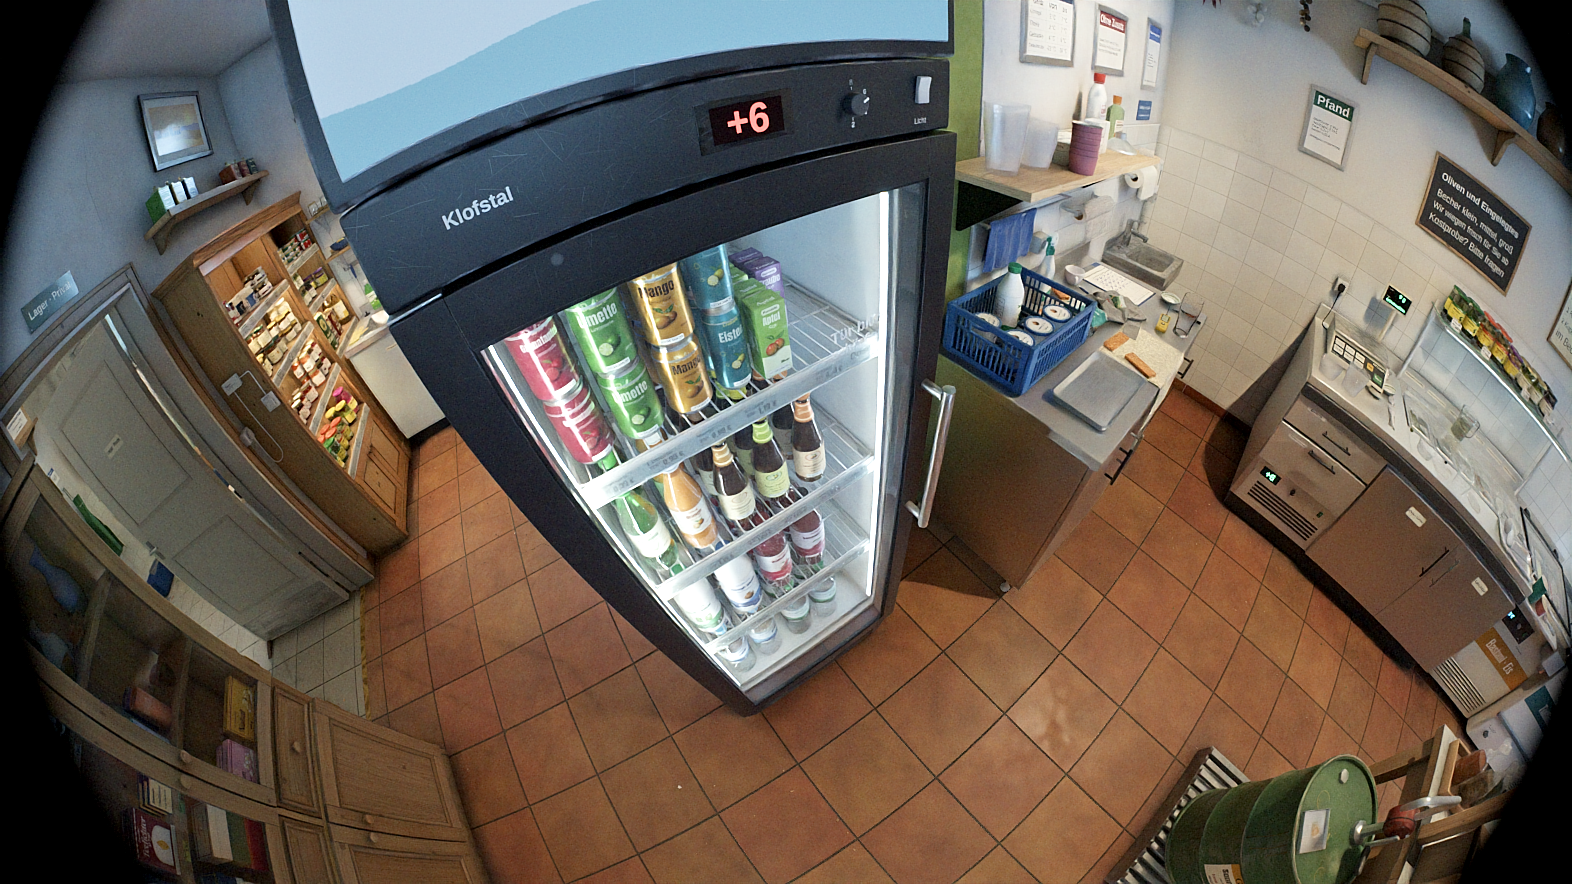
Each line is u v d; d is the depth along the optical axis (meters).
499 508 2.178
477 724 1.330
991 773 1.158
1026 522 1.343
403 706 1.332
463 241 0.265
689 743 1.337
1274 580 1.360
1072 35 1.002
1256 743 0.907
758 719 1.397
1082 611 1.527
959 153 1.037
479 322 0.293
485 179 0.253
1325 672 0.954
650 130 0.305
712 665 0.858
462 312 0.281
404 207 0.225
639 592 0.579
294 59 0.115
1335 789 0.338
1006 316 1.283
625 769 1.257
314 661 1.393
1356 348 1.054
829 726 1.361
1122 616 1.471
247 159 1.199
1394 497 0.816
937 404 1.485
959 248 1.246
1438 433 0.746
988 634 1.536
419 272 0.254
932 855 0.984
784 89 0.343
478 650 1.580
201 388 0.886
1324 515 1.176
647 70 0.269
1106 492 1.913
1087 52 1.097
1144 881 0.708
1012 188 0.880
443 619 1.681
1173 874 0.624
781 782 1.224
